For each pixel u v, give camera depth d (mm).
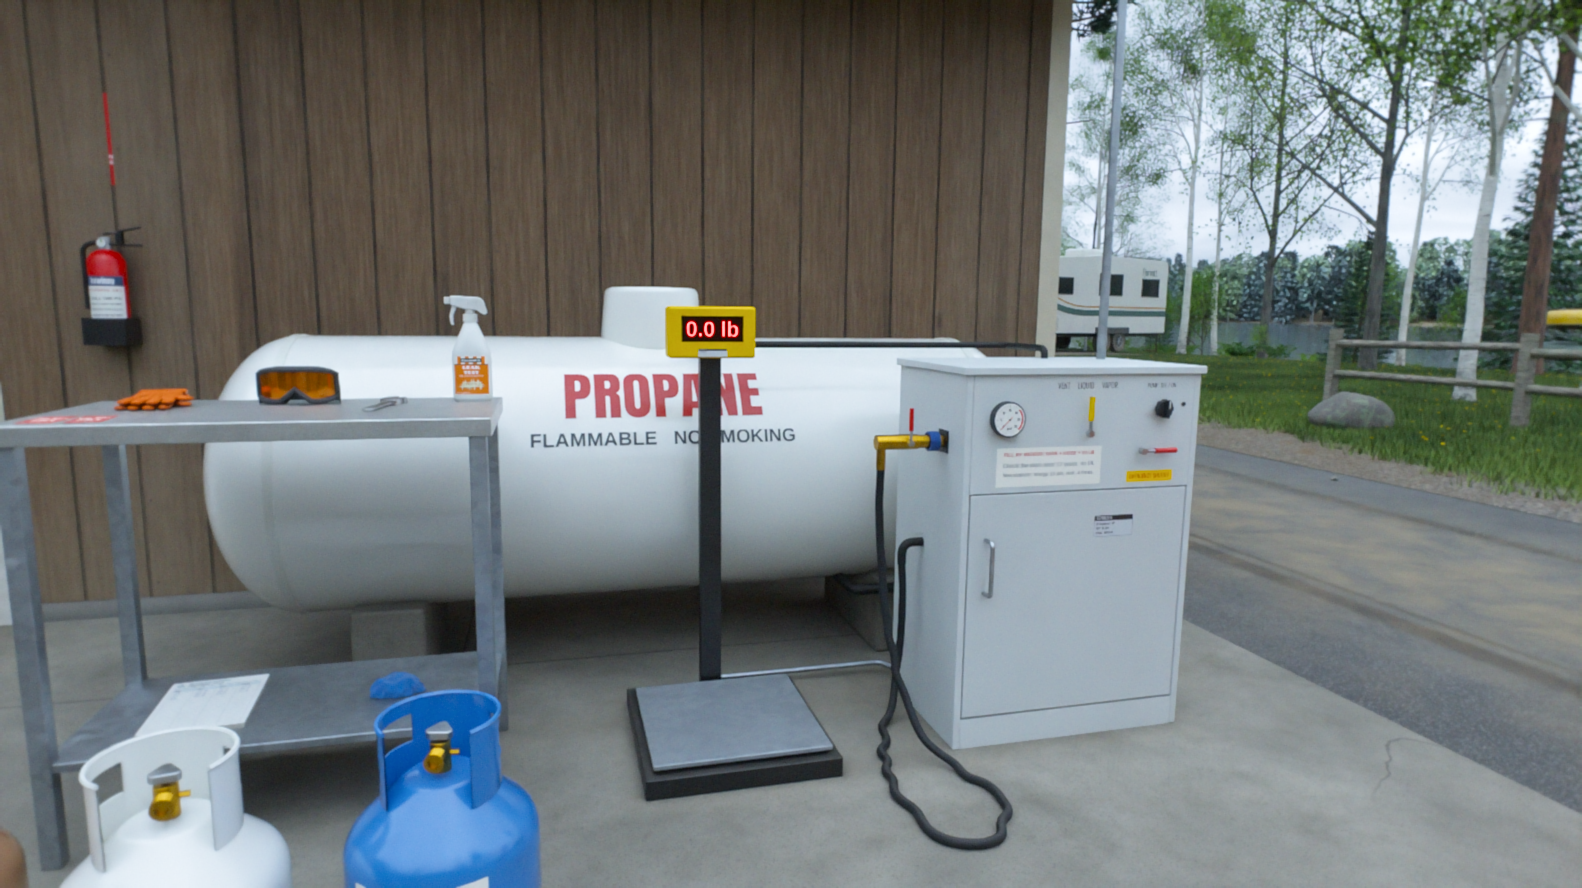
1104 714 2466
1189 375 2382
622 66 3455
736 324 2457
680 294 2852
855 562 2972
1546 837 1990
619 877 1809
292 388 2082
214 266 3193
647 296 2808
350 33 3201
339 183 3259
